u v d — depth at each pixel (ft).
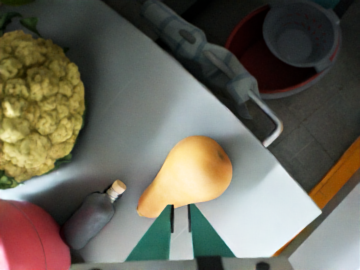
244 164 1.050
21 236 0.798
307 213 1.099
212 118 0.993
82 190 1.139
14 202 0.946
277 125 1.299
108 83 0.960
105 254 1.246
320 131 3.429
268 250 1.173
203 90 0.954
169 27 1.134
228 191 1.095
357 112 3.269
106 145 1.059
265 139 1.332
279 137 3.517
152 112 0.998
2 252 0.695
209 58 1.197
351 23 2.793
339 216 3.039
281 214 1.111
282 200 1.089
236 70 1.219
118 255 1.242
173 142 1.039
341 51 2.973
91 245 1.235
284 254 3.461
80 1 0.818
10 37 0.614
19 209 0.884
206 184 0.889
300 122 3.414
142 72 0.939
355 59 2.990
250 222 1.135
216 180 0.897
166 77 0.942
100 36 0.883
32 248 0.846
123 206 1.153
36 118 0.696
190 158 0.859
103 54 0.913
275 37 2.550
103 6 0.830
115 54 0.913
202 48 1.170
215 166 0.884
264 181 1.068
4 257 0.698
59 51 0.760
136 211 1.157
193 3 2.638
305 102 3.303
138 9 2.104
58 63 0.687
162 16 1.101
